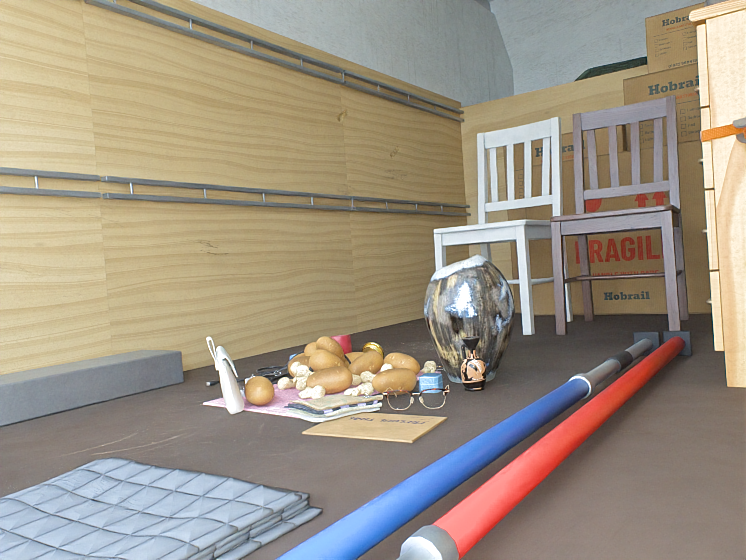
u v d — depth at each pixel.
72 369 1.705
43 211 1.828
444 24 3.950
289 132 2.708
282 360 2.279
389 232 3.316
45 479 1.083
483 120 3.970
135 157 2.083
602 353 1.938
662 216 2.239
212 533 0.720
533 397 1.416
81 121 1.936
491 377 1.631
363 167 3.149
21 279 1.769
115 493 0.912
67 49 1.913
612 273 3.008
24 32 1.813
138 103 2.103
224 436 1.272
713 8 1.368
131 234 2.056
